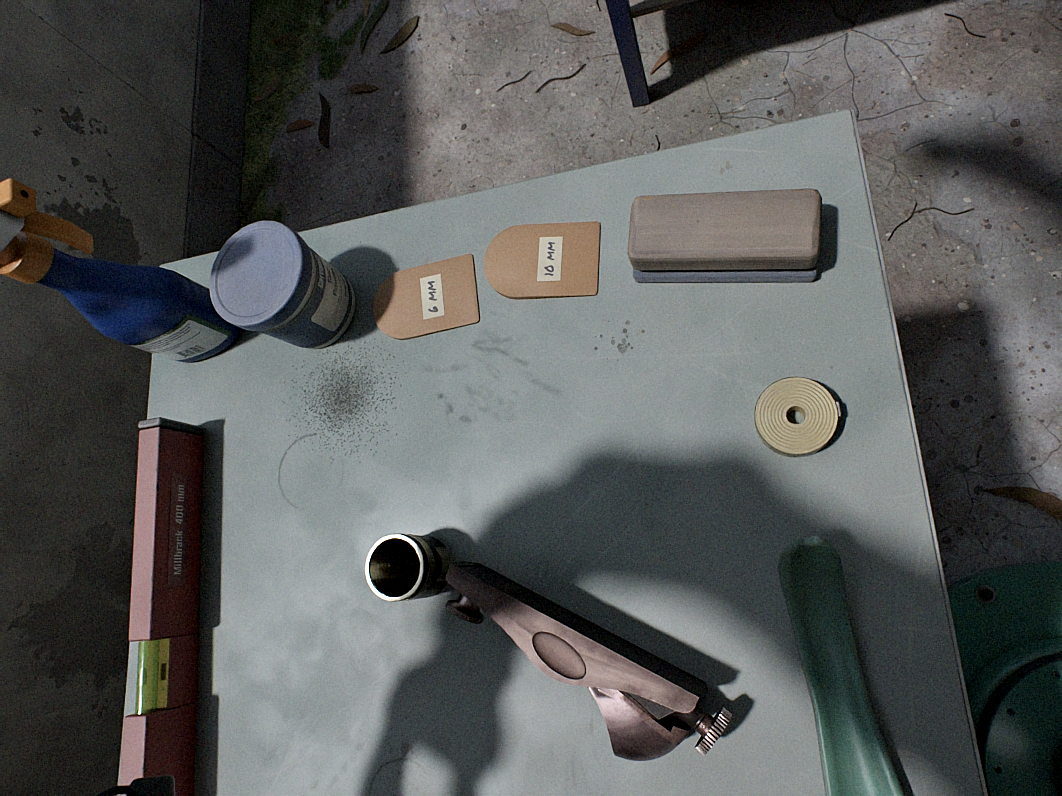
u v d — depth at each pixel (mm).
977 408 1086
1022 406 1068
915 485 418
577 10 1482
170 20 1521
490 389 521
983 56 1196
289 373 582
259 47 1767
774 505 441
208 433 596
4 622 1031
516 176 1442
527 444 502
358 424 550
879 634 408
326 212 1583
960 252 1141
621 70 1417
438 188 1498
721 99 1333
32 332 1125
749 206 446
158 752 502
